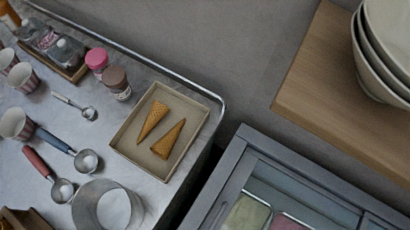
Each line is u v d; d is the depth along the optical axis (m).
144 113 0.583
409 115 0.215
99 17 0.692
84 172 0.508
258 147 0.617
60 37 0.615
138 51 0.749
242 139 0.625
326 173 0.586
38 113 0.585
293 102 0.219
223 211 0.522
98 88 0.615
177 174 0.528
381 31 0.206
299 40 0.377
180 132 0.564
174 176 0.526
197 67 0.638
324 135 0.217
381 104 0.220
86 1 0.648
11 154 0.537
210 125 0.575
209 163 1.447
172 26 0.543
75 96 0.606
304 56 0.242
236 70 0.553
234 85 0.612
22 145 0.548
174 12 0.495
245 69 0.531
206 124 0.576
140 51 0.741
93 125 0.573
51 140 0.525
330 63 0.239
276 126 0.662
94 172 0.526
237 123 0.791
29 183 0.509
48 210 0.486
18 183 0.507
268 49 0.438
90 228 0.404
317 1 0.298
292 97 0.221
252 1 0.365
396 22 0.200
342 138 0.205
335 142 0.215
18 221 0.386
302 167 0.593
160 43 0.636
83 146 0.550
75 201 0.386
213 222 0.511
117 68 0.533
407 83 0.150
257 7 0.370
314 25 0.262
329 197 0.580
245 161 0.622
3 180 0.508
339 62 0.240
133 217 0.390
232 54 0.512
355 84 0.229
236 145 0.617
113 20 0.663
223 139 0.994
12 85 0.580
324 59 0.241
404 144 0.202
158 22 0.558
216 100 0.738
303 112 0.215
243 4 0.381
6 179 0.510
